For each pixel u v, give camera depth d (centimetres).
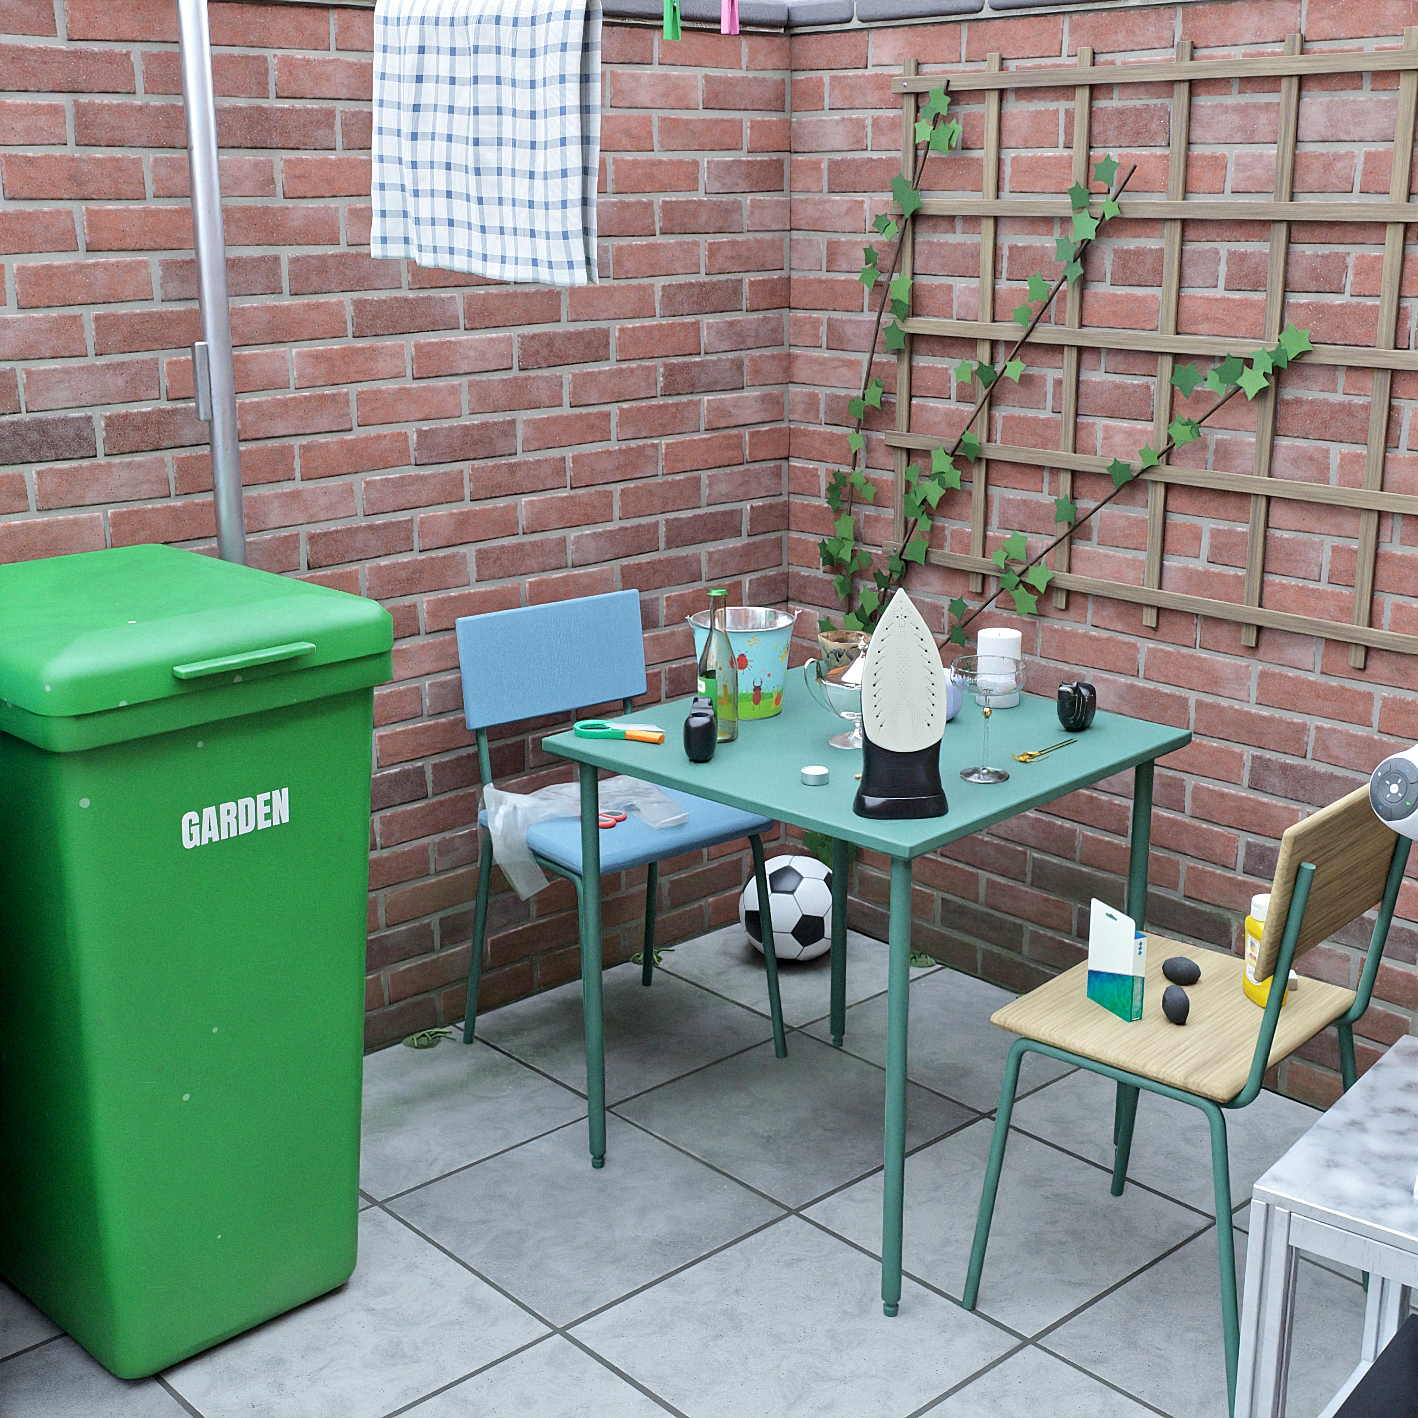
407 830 340.5
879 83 351.3
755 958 385.3
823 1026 354.3
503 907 359.4
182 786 226.4
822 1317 264.0
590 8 211.2
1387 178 282.4
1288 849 220.0
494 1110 323.0
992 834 365.3
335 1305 267.3
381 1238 284.0
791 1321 263.1
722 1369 252.7
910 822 247.0
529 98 218.9
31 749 219.4
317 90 299.7
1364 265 287.6
